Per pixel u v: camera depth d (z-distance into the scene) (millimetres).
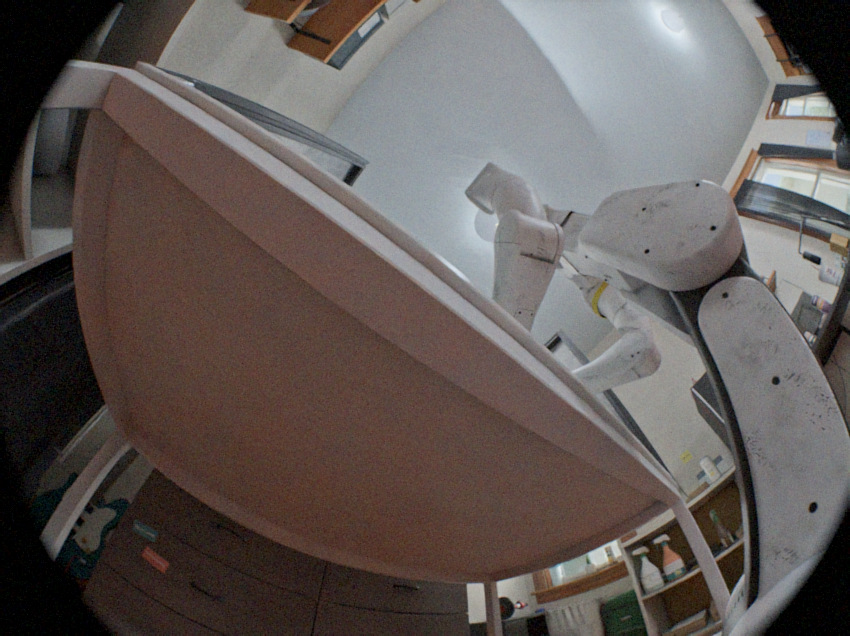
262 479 332
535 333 2289
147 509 310
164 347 209
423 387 222
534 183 1699
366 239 130
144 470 550
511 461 280
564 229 500
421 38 1158
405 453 269
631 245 254
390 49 1180
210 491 402
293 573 498
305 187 127
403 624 515
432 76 1327
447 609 640
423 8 927
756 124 882
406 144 1581
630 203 284
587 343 2347
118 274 161
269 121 329
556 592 1070
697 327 171
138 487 475
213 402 246
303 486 327
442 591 711
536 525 412
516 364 160
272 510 410
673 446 1165
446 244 1931
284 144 137
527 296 368
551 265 359
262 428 261
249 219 116
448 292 163
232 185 106
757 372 93
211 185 104
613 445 213
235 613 268
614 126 1411
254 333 198
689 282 186
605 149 1518
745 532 59
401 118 1485
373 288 137
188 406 256
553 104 1389
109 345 204
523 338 200
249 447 285
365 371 214
